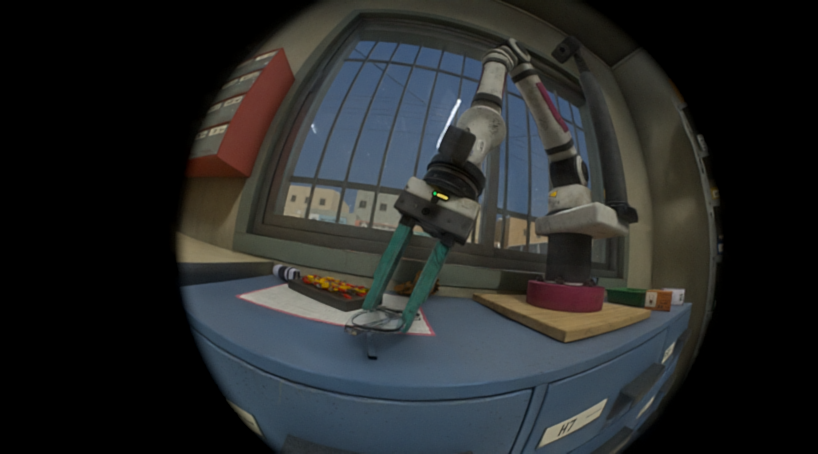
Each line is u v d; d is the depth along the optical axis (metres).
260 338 0.105
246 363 0.081
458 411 0.118
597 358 0.156
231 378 0.070
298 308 0.201
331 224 0.486
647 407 0.231
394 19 0.565
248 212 0.382
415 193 0.211
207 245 0.293
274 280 0.299
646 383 0.159
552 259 0.383
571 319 0.257
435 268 0.204
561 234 0.371
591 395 0.154
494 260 0.583
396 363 0.139
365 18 0.530
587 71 0.345
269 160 0.429
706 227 0.460
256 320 0.129
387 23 0.564
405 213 0.213
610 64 0.967
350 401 0.100
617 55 0.822
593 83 0.330
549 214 0.395
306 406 0.090
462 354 0.173
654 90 0.653
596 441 0.165
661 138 0.732
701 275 0.474
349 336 0.170
